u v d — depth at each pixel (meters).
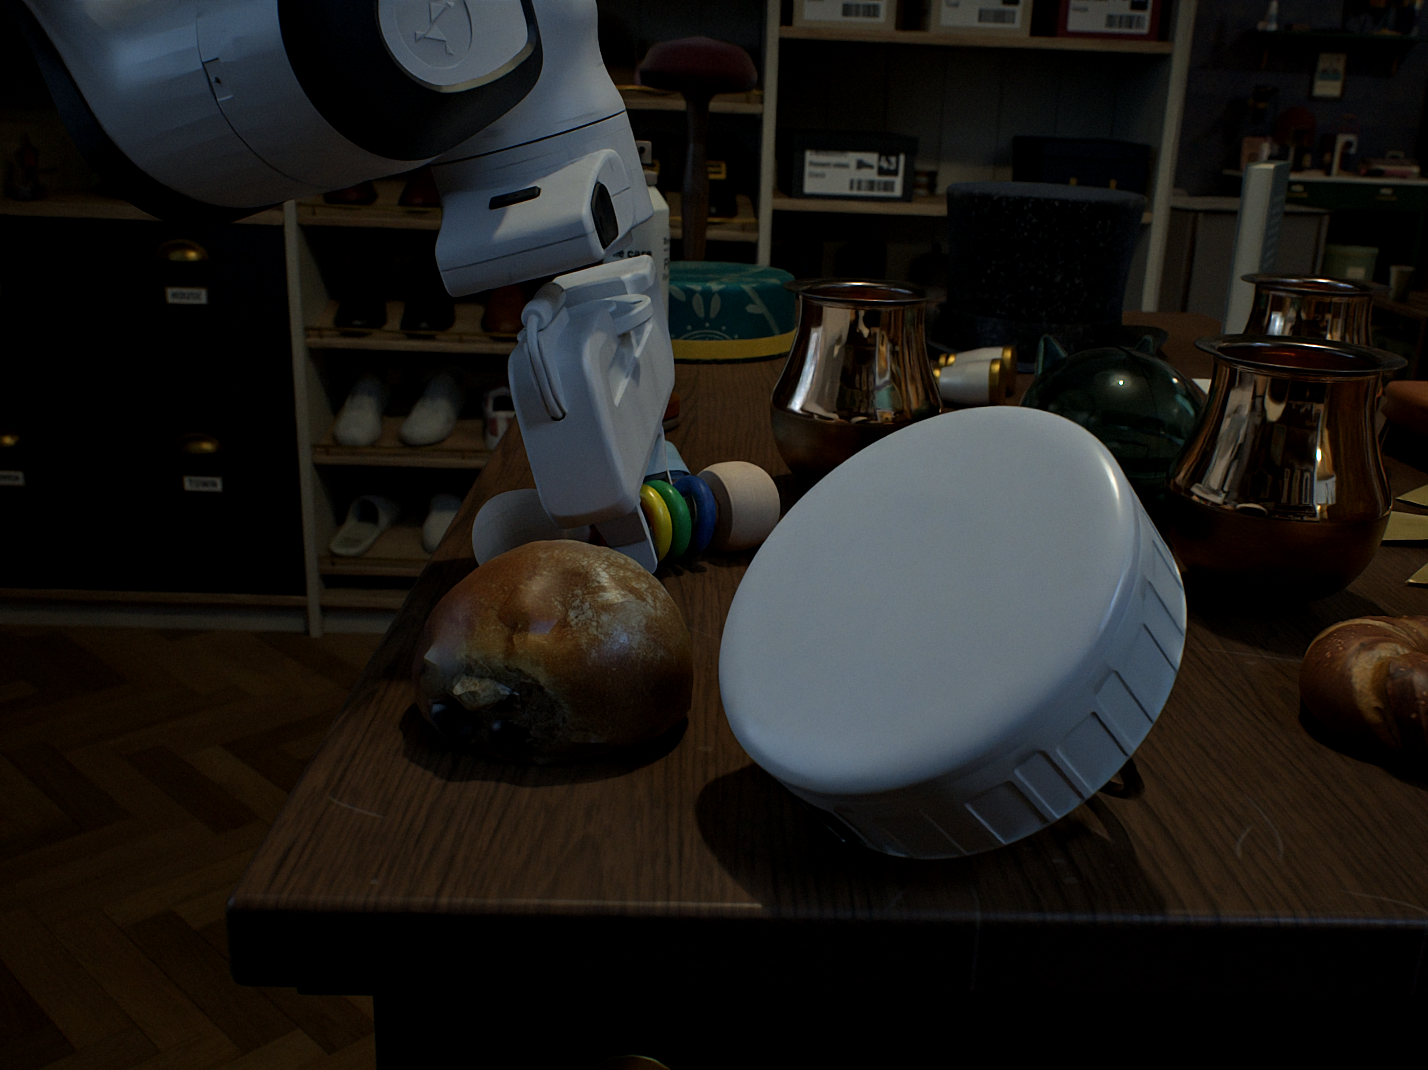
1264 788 0.468
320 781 0.448
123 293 2.630
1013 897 0.398
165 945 1.826
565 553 0.483
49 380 2.676
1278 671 0.567
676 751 0.478
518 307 2.739
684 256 1.412
